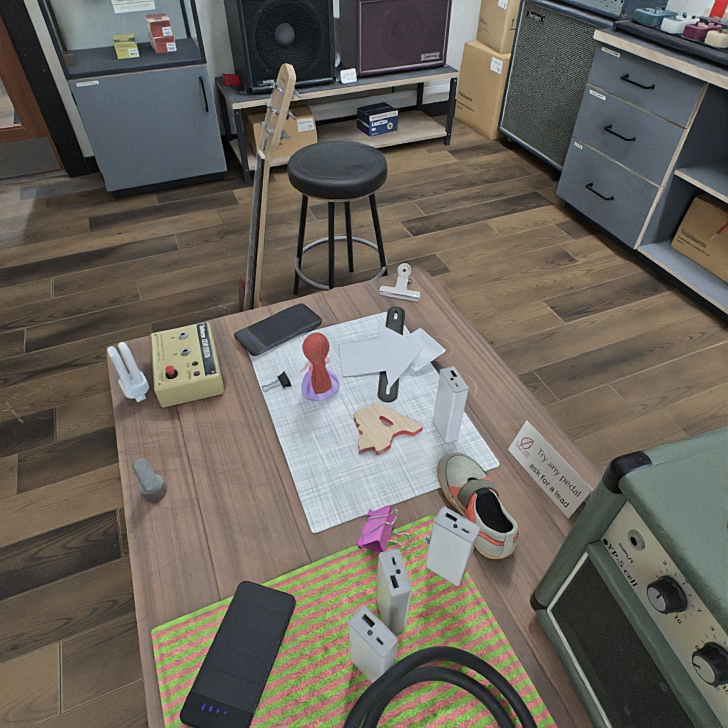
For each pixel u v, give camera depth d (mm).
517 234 2547
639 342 2009
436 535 554
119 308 2149
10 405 1785
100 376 1881
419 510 673
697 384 1857
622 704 455
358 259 2397
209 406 795
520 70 2928
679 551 338
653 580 391
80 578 1372
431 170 3027
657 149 2075
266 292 2225
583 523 437
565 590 511
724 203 2100
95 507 1517
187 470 715
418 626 571
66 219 2641
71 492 1551
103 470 1604
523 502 682
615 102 2194
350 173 1693
